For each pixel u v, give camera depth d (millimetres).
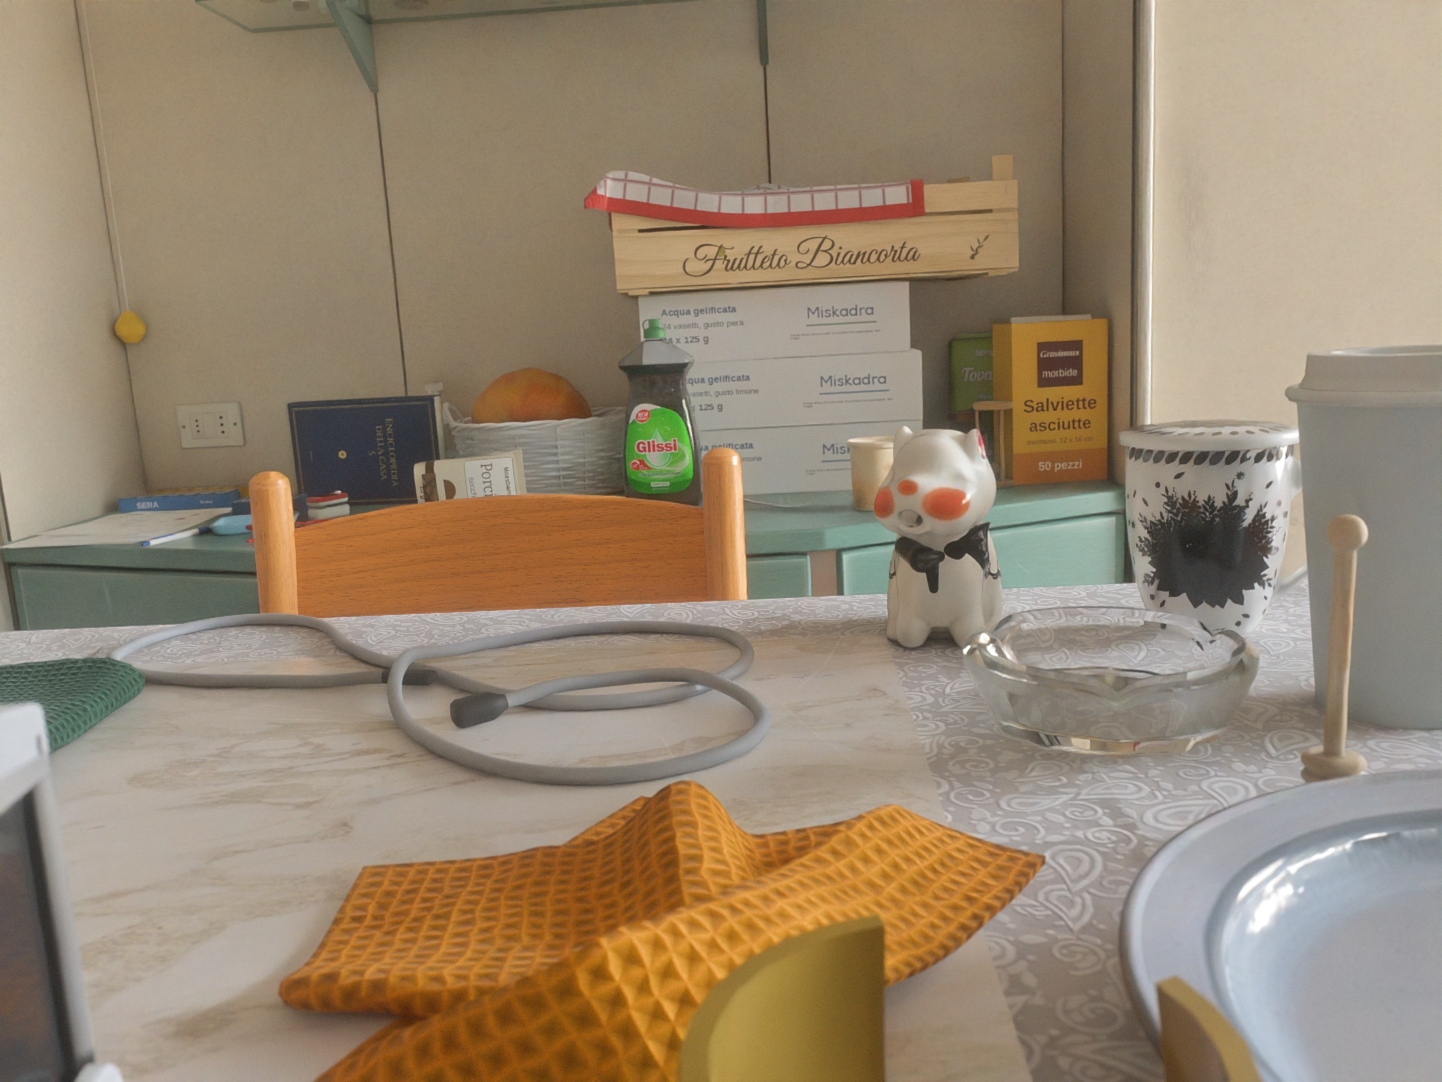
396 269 2070
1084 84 1832
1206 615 636
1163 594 646
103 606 1701
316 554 948
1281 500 621
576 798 474
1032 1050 302
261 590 937
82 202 2011
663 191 1674
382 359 2100
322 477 1938
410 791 491
